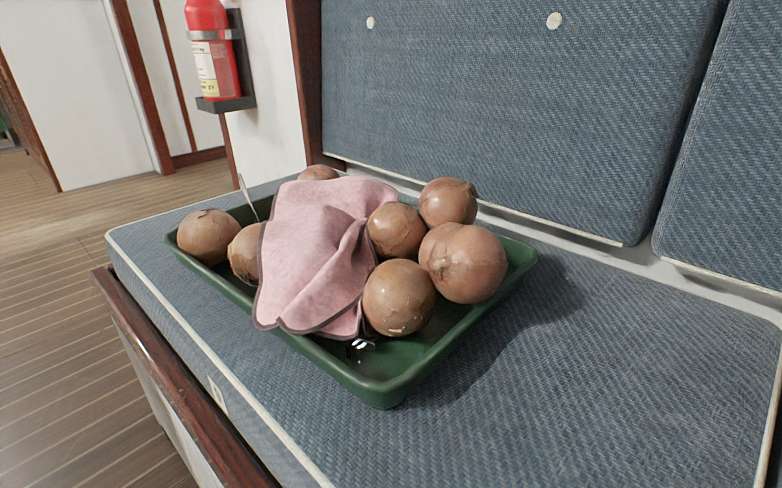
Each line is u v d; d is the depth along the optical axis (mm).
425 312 372
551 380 354
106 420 863
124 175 2208
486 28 569
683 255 471
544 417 322
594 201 524
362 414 327
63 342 1077
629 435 306
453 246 367
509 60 557
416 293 365
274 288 387
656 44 440
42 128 1907
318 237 432
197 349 416
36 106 1869
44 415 877
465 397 340
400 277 367
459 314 431
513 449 298
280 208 529
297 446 308
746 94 401
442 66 633
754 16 384
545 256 534
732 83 406
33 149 2180
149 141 2195
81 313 1183
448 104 642
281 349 393
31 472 766
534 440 304
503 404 333
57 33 1843
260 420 339
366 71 747
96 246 1536
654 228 501
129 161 2204
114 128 2109
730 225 434
